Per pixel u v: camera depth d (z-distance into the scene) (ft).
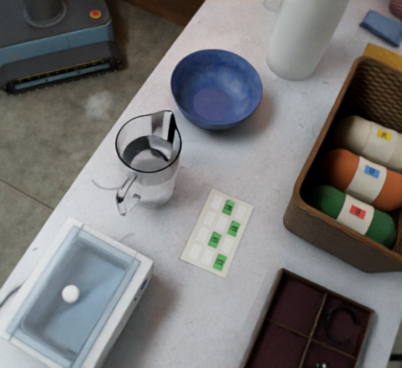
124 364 2.114
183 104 2.709
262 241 2.447
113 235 2.384
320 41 2.561
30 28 5.722
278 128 2.769
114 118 6.148
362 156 2.565
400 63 3.108
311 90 2.922
